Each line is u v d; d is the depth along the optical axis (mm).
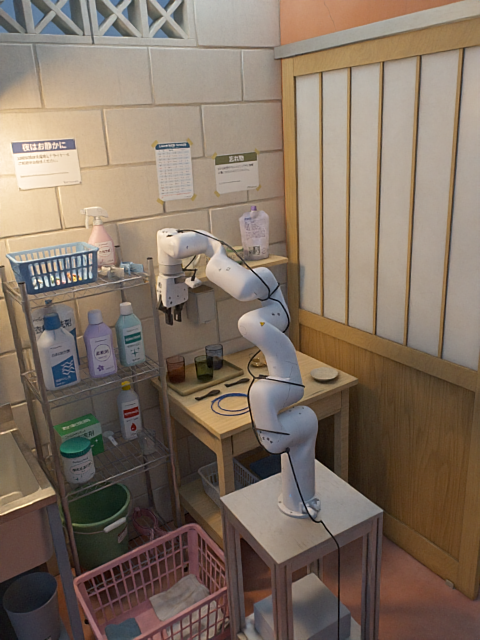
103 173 1955
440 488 2026
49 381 1783
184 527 2101
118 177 1989
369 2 1825
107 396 2184
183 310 2284
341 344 2304
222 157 2206
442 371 1881
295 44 2096
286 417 1461
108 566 1945
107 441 2154
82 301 2028
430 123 1712
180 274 1732
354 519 1524
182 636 1781
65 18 1775
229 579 1738
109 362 1872
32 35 1725
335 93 2012
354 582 2127
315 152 2172
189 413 1999
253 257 2303
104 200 1981
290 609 1457
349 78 1931
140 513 2349
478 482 1860
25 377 1920
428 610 1988
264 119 2275
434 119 1697
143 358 1973
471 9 1500
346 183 2060
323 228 2235
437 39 1614
